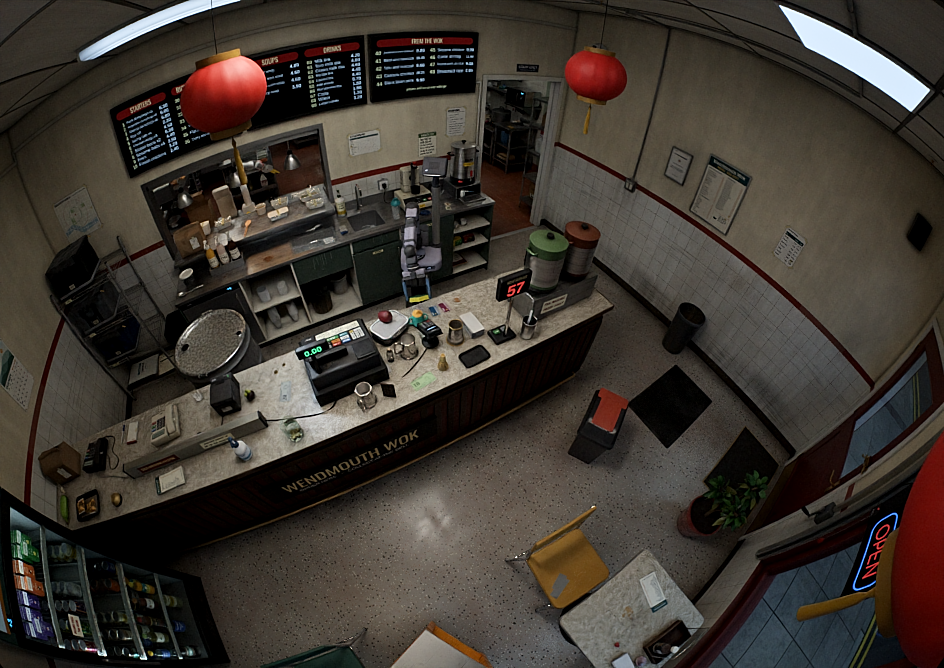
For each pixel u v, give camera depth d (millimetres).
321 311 3302
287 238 2889
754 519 2046
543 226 4893
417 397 1820
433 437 2358
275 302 2880
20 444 765
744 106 1948
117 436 1375
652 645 1052
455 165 3277
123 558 950
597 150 3572
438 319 2216
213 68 582
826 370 1990
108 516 1031
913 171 833
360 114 2662
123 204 1861
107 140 1464
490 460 2540
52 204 1338
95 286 1825
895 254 1194
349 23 2038
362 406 1668
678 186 2884
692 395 2979
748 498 1589
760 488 1606
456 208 3316
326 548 1972
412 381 1886
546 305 2192
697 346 3312
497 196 5475
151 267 2347
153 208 2074
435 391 1852
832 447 1662
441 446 2428
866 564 455
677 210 3003
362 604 1731
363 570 1900
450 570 1954
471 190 3614
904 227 1059
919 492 94
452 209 3298
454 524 2185
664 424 2765
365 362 1742
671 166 2848
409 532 2123
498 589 1871
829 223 1684
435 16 2312
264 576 1743
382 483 2359
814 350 2081
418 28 2334
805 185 1769
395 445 2097
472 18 2461
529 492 2369
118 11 454
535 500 2326
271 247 2791
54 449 964
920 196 842
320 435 1620
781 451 2482
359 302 3471
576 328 2419
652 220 3319
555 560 1632
